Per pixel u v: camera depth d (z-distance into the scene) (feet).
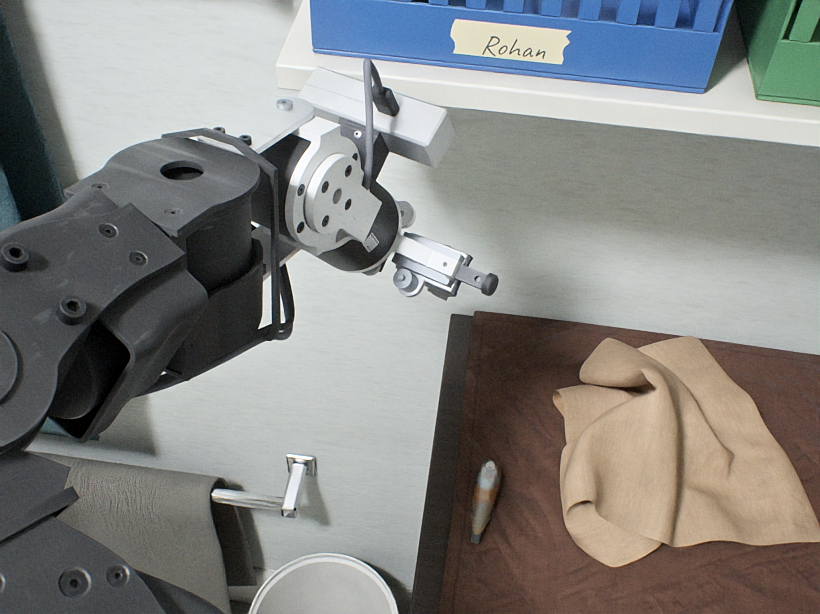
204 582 4.369
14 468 0.865
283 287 1.548
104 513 3.959
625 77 1.748
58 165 2.945
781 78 1.704
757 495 2.642
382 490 4.129
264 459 4.075
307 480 4.156
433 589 2.437
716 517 2.554
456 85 1.756
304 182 1.381
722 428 2.819
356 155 1.487
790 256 2.802
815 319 2.982
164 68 2.613
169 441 4.074
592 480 2.447
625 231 2.820
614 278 2.972
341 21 1.744
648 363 2.646
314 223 1.416
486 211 2.838
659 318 3.078
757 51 1.769
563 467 2.654
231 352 1.353
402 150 1.639
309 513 4.374
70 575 0.839
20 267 0.948
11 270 0.947
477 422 2.811
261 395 3.720
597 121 1.771
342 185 1.447
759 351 3.049
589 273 2.971
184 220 1.116
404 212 1.748
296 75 1.789
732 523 2.556
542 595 2.432
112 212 1.067
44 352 0.918
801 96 1.726
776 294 2.925
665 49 1.694
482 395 2.883
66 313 0.938
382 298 3.195
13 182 2.861
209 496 3.843
